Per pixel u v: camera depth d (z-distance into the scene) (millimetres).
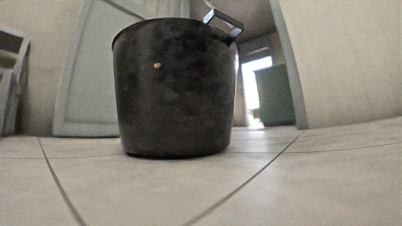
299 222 68
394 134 226
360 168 122
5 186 82
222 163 233
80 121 769
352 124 674
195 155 293
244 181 146
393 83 587
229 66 359
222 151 351
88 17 912
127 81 305
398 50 590
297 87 884
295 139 447
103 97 905
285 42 983
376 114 613
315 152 233
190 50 302
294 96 884
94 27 936
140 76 293
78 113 770
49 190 100
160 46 294
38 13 763
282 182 131
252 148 363
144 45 298
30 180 110
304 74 878
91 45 903
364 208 62
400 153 124
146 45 298
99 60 930
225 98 340
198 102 295
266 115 2332
